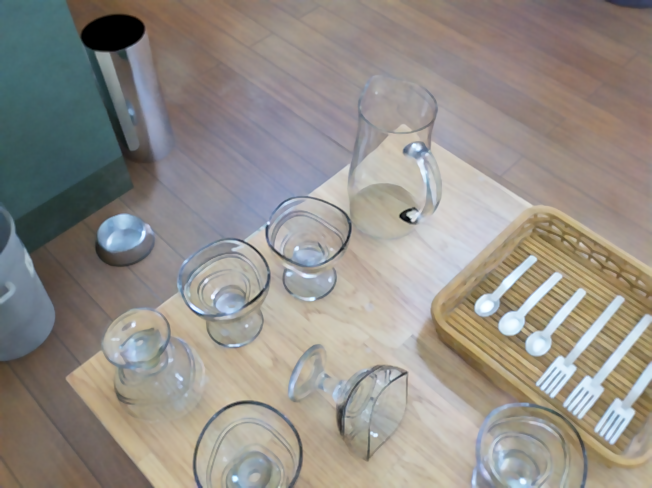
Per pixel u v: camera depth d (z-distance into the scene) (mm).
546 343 807
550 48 2667
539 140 2336
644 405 762
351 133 2353
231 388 781
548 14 2815
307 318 841
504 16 2804
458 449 737
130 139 2156
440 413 763
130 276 1965
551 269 884
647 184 2208
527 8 2841
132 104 2033
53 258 2005
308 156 2280
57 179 1920
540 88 2512
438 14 2810
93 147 1950
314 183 2202
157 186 2190
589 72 2574
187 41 2682
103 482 1592
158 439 742
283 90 2496
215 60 2607
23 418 1691
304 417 759
